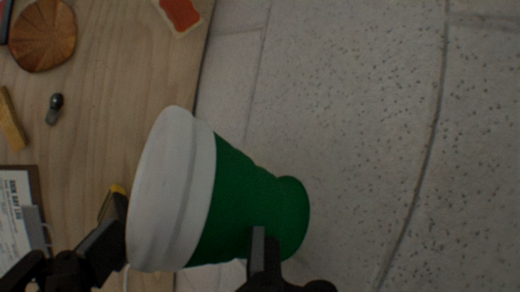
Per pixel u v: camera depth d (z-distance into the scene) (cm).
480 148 12.0
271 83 28.6
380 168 17.8
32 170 31.3
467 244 11.9
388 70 17.6
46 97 30.9
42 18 25.3
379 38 18.1
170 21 36.8
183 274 47.1
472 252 11.5
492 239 10.6
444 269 12.9
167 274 48.8
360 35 19.6
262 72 30.0
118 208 32.2
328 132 22.0
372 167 18.4
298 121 25.0
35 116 30.5
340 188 20.6
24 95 28.7
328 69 22.3
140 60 37.7
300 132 24.7
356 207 19.2
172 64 40.6
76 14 30.3
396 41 16.9
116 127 38.2
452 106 13.6
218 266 35.8
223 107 36.9
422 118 15.4
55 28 27.3
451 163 13.5
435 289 13.0
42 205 33.1
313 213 22.6
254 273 10.0
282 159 26.4
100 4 31.9
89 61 33.5
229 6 38.2
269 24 29.6
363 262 18.0
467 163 12.7
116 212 31.5
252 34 32.3
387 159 17.4
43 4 24.6
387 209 17.0
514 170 10.0
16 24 22.5
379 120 18.1
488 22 11.1
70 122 33.9
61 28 28.0
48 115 30.5
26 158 30.7
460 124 13.2
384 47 17.8
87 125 35.6
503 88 10.7
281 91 27.2
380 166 17.8
